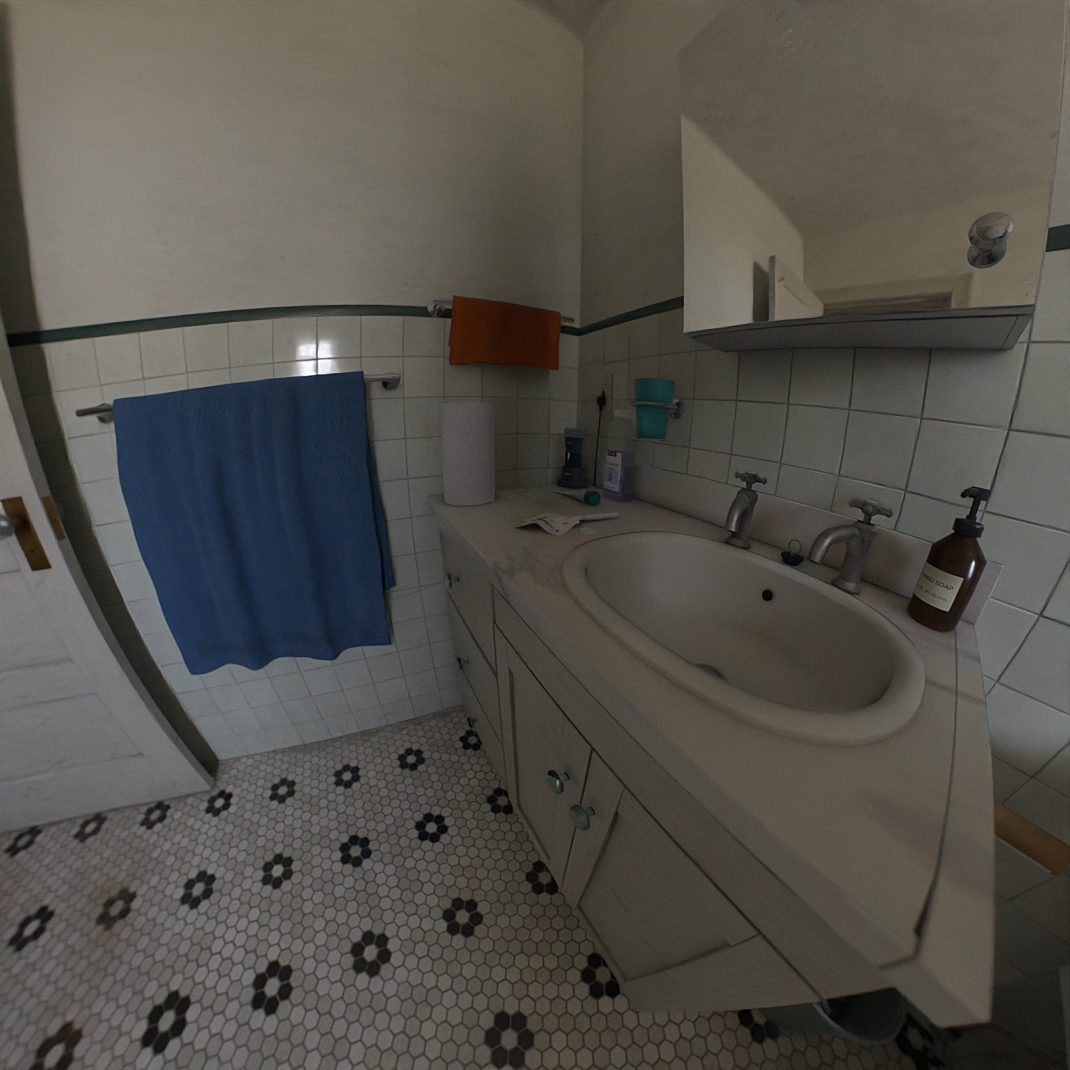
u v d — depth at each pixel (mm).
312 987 314
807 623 382
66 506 394
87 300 314
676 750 178
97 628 413
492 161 624
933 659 213
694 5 285
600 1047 279
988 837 76
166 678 612
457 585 761
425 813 758
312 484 667
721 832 167
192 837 501
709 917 172
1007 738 210
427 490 889
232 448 546
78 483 401
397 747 969
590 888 400
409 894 536
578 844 390
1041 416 174
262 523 629
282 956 347
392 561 900
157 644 584
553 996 361
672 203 541
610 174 655
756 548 519
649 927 261
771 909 126
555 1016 328
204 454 500
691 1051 258
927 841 87
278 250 494
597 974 398
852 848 97
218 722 722
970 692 165
